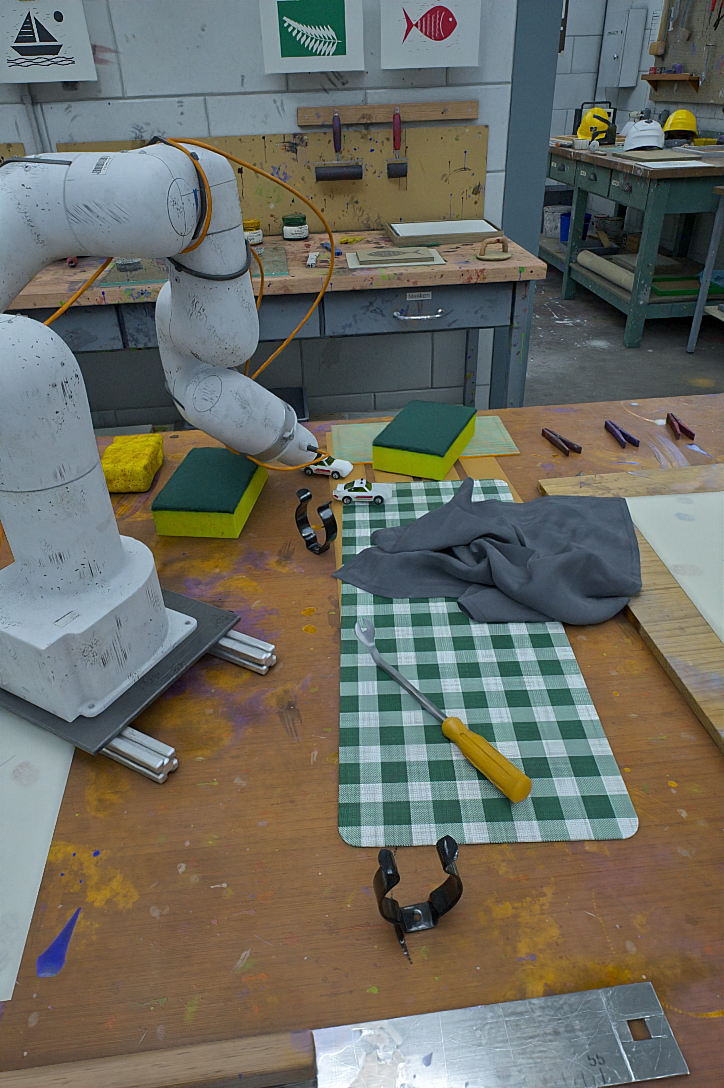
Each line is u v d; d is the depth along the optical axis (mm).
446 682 607
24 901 457
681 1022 388
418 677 614
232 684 616
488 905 446
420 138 2325
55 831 500
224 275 671
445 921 438
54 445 489
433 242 2219
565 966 414
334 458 936
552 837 482
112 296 1886
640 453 959
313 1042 366
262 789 524
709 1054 375
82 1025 396
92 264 2139
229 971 418
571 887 454
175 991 409
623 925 433
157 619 600
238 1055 360
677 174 3427
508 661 627
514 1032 384
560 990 403
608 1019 388
